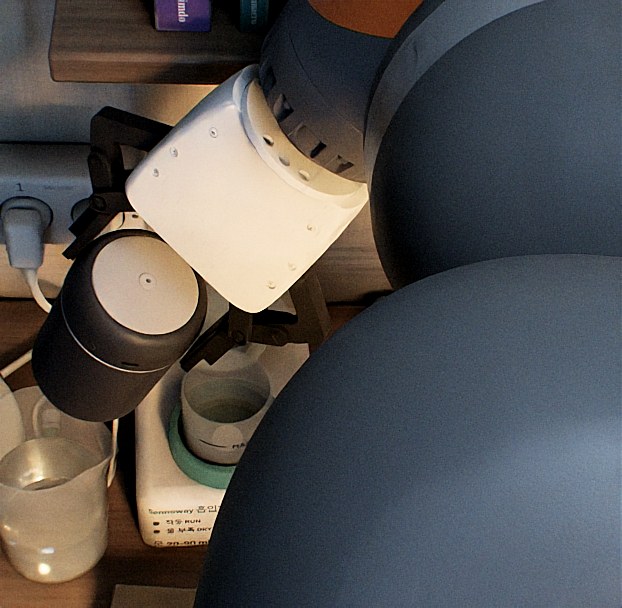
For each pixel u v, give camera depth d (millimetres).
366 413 276
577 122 411
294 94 681
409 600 260
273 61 691
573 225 407
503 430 260
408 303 298
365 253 1190
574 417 260
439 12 474
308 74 671
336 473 273
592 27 430
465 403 266
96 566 1072
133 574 1069
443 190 428
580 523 255
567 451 257
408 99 455
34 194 1074
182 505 1032
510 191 415
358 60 650
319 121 679
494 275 298
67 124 1075
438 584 258
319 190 725
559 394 263
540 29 434
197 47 795
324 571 267
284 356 1104
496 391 266
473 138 424
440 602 258
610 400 261
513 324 278
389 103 471
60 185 1067
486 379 268
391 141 456
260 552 282
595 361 268
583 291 286
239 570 287
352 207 743
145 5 814
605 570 254
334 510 270
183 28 800
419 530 259
